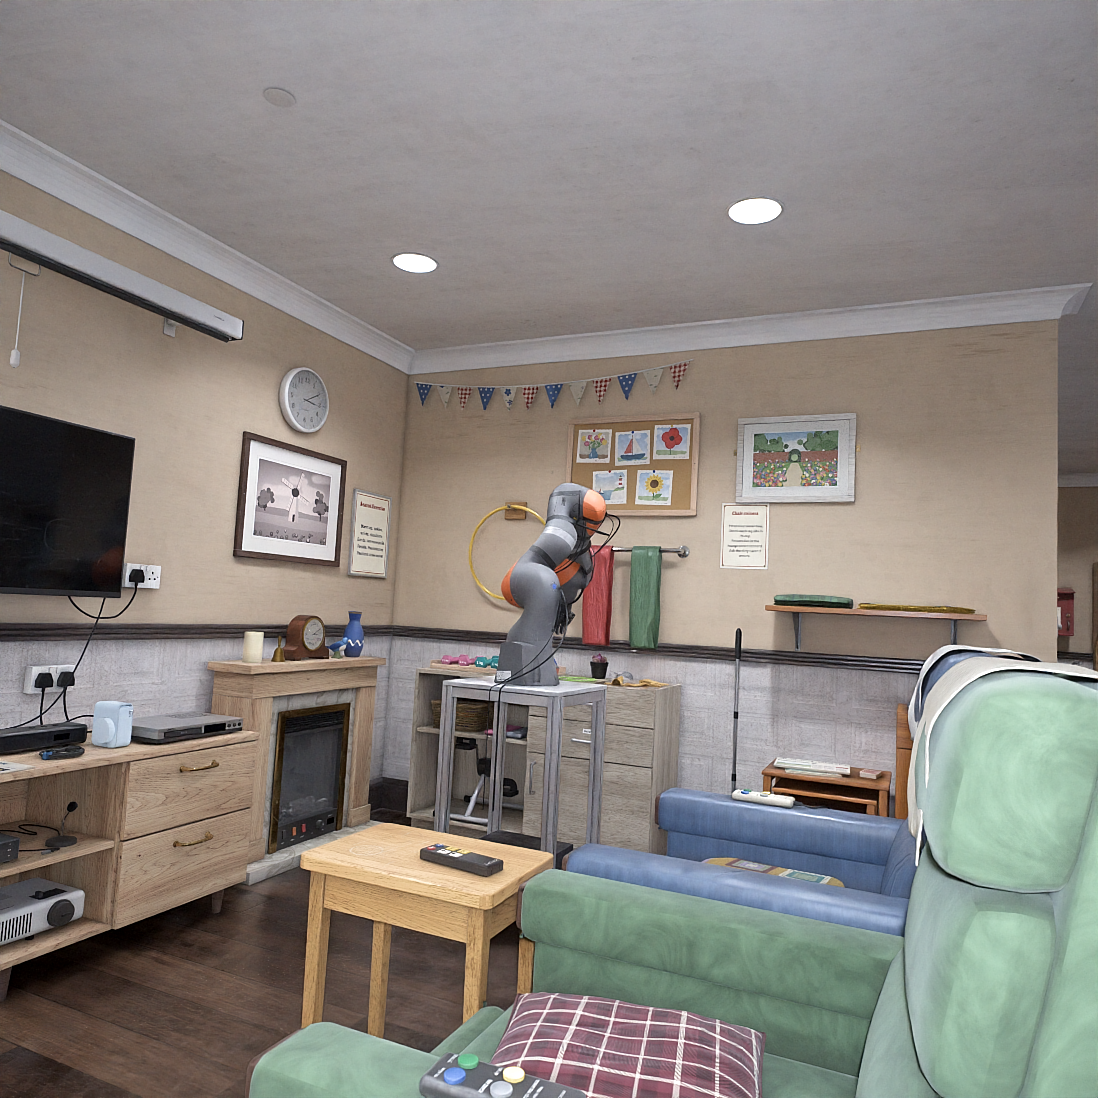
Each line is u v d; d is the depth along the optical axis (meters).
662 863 1.555
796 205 2.701
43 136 2.519
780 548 3.665
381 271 3.418
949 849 0.716
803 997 1.213
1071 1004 0.655
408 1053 0.855
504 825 3.712
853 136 2.304
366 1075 0.811
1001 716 0.705
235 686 3.260
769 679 3.632
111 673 2.917
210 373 3.305
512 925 2.850
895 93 2.109
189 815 2.639
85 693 2.826
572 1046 0.994
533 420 4.241
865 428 3.563
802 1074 1.137
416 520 4.482
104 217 2.855
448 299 3.693
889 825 1.957
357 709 3.852
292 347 3.736
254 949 2.551
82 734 2.513
